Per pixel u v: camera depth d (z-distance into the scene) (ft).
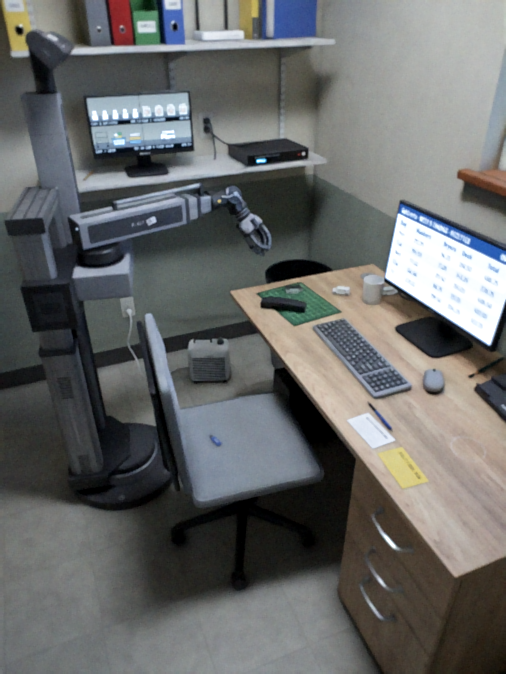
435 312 5.864
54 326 5.613
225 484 5.460
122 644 5.570
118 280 5.667
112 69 7.456
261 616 5.811
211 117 8.285
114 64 7.435
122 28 6.463
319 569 6.286
